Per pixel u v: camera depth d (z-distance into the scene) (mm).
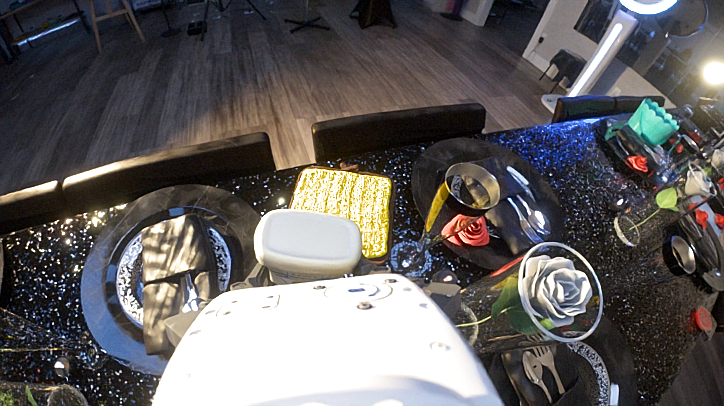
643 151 662
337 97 1896
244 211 434
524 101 2180
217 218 430
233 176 528
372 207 469
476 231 425
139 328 311
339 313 89
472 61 2545
